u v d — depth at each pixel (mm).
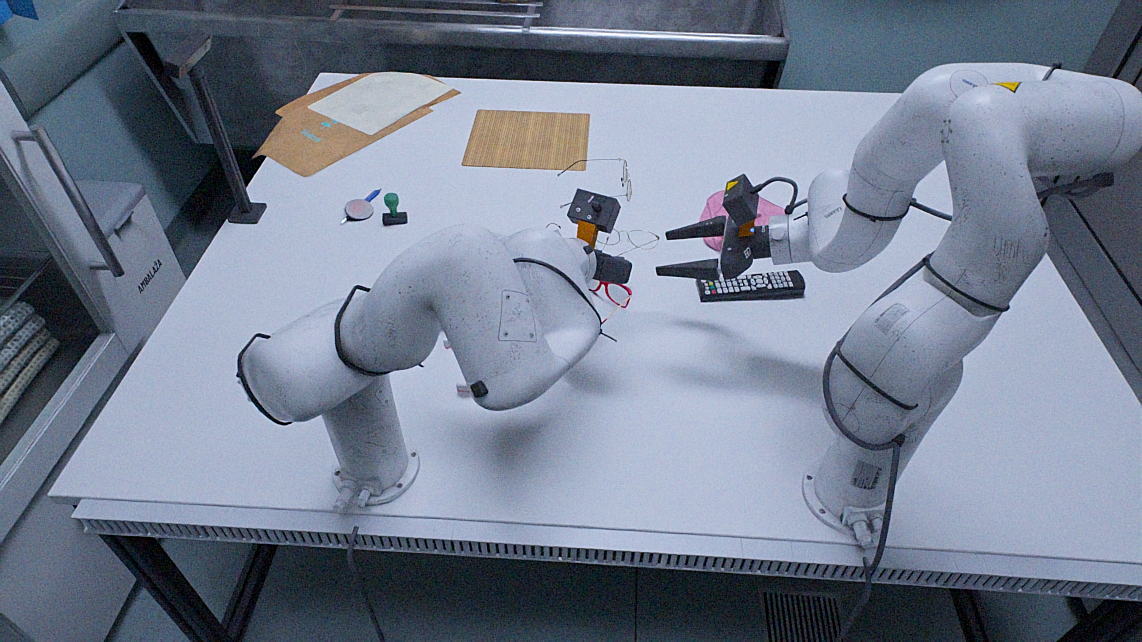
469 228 643
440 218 1519
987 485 1074
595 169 1650
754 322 1308
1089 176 2687
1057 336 1288
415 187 1596
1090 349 1267
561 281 741
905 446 897
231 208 2959
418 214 1528
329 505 1044
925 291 738
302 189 1588
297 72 2234
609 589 1844
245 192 1486
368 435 961
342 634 1763
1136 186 2446
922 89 759
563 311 742
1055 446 1123
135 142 2503
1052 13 2441
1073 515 1040
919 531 1021
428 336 699
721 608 1812
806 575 1019
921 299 728
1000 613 1810
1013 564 991
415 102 1851
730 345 1268
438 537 1013
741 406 1174
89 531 1062
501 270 646
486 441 1123
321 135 1739
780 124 1792
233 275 1389
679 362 1240
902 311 720
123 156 2447
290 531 1031
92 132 2298
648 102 1865
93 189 2041
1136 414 1168
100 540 1651
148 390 1191
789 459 1103
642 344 1269
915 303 724
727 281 1361
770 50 2016
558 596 1831
